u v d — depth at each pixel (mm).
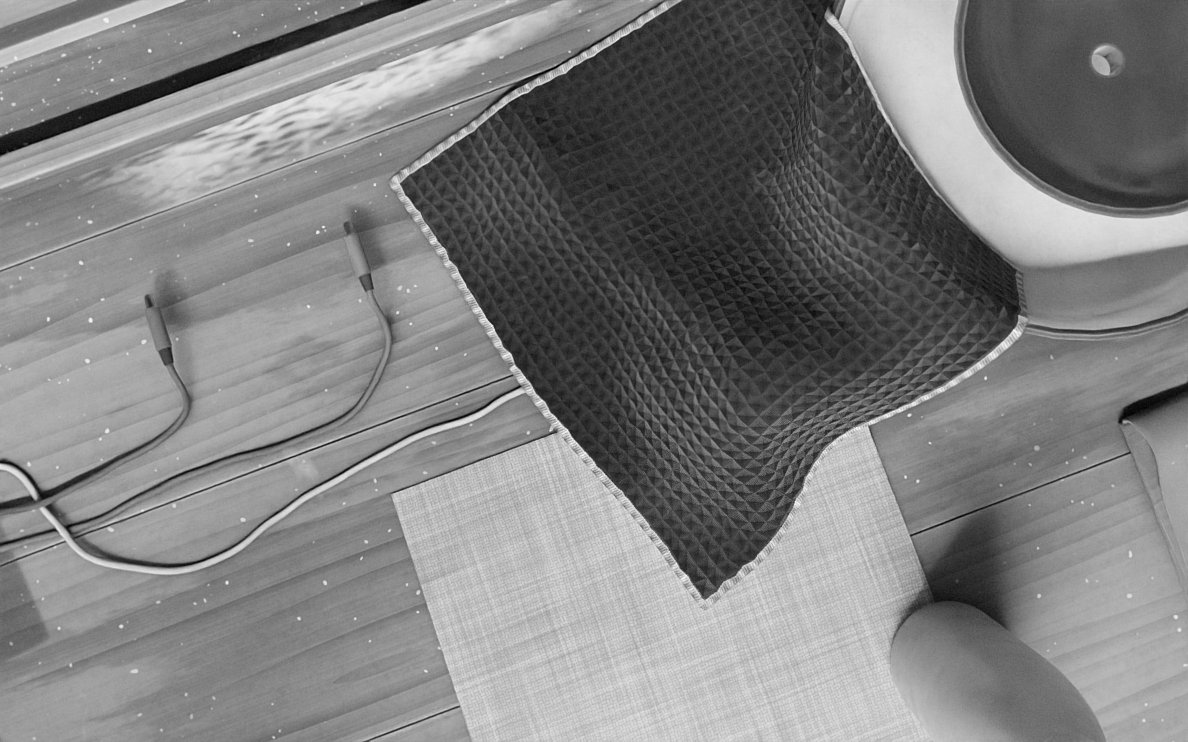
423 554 702
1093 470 701
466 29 732
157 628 702
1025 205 712
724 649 691
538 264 717
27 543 706
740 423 646
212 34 747
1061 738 477
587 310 713
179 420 712
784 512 678
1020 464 703
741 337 653
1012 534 698
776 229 706
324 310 723
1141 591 692
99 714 696
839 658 689
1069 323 656
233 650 699
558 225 706
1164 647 688
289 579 704
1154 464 695
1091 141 597
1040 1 606
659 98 733
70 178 734
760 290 685
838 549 697
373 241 728
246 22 748
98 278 729
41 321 726
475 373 717
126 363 722
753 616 693
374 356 719
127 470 714
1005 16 600
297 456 713
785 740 684
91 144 709
